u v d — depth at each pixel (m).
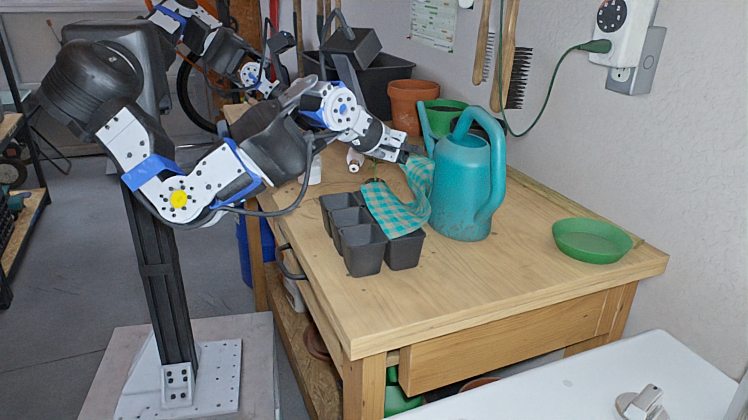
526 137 1.119
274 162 0.620
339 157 1.218
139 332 1.249
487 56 1.208
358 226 0.763
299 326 1.603
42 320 1.996
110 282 2.244
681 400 0.604
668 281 0.837
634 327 0.919
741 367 0.744
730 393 0.616
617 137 0.889
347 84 0.655
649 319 0.885
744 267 0.717
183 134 3.941
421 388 0.760
